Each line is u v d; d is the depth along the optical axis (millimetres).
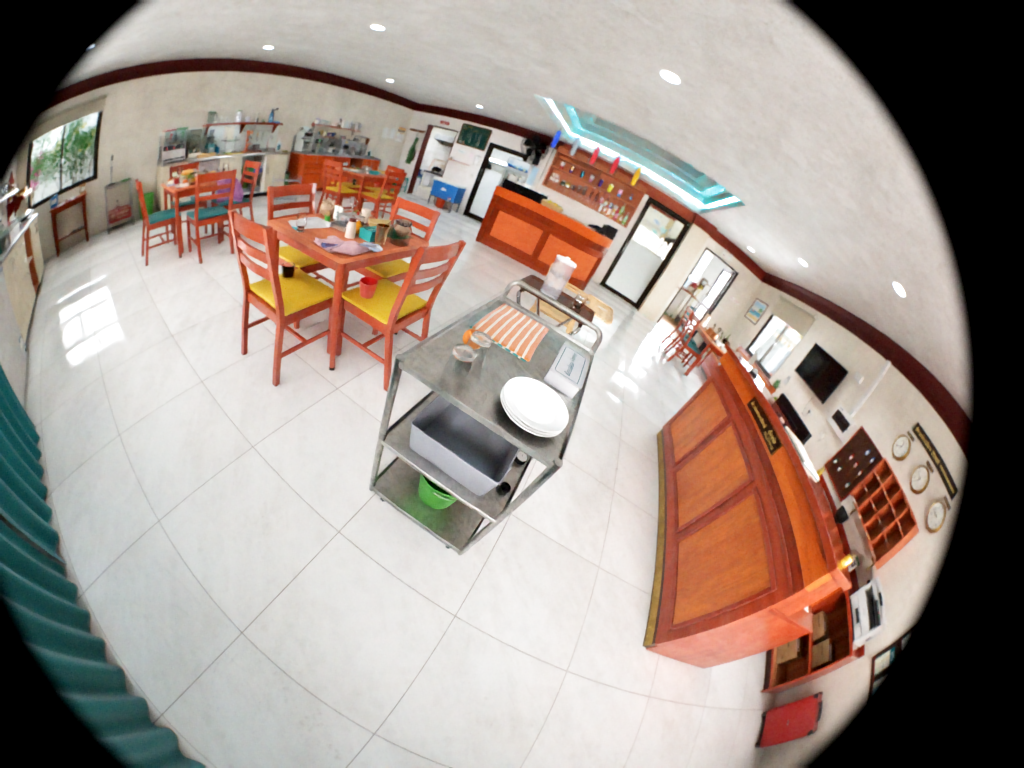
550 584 1226
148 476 848
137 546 634
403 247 1569
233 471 1086
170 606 571
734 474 1233
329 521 1127
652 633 1052
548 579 1243
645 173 4487
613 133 4044
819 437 1851
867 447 1056
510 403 720
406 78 3400
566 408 780
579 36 1008
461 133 5793
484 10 987
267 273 1113
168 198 2440
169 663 408
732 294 4838
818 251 1457
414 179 7114
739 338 4604
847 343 1663
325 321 2057
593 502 1684
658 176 4373
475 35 1450
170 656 431
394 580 1047
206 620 621
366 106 4712
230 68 1863
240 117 2794
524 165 5255
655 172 4287
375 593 982
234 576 797
